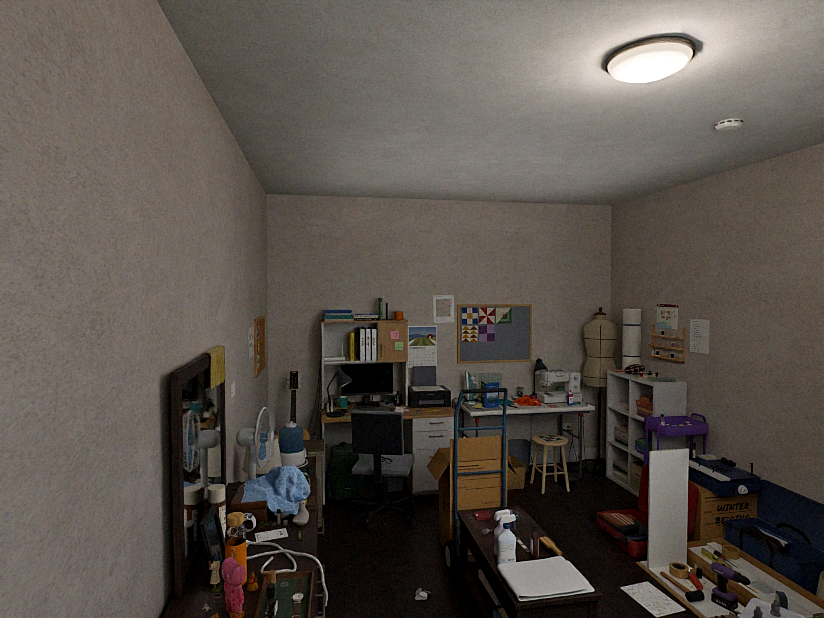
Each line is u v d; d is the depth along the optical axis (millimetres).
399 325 4629
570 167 3683
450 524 3333
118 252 1263
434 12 1637
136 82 1391
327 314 4578
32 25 887
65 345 998
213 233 2378
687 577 3094
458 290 5037
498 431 5158
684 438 4210
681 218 4278
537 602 2178
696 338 4113
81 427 1062
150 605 1474
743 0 1564
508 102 2418
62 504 981
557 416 5271
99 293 1153
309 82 2184
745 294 3633
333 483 4303
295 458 3497
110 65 1218
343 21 1691
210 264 2310
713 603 2843
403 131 2855
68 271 1012
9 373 817
